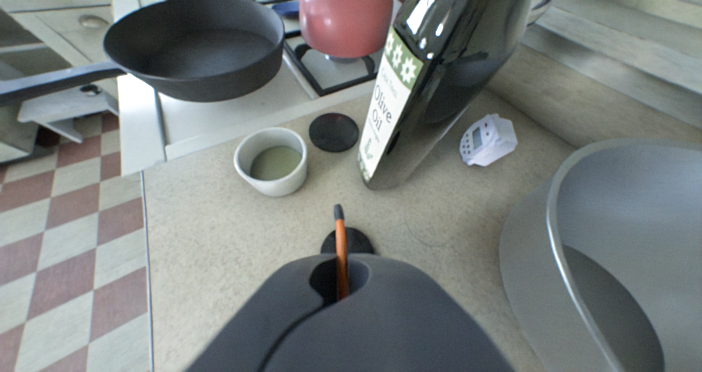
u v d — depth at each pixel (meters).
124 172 0.263
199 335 0.179
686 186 0.179
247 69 0.261
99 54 0.994
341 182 0.264
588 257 0.225
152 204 0.238
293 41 0.466
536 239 0.136
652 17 0.225
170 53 0.340
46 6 0.826
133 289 0.947
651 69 0.204
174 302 0.190
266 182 0.207
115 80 1.096
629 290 0.210
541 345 0.135
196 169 0.264
